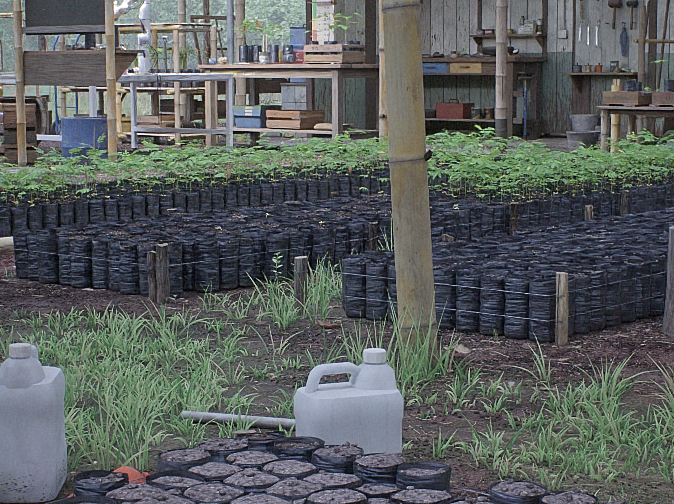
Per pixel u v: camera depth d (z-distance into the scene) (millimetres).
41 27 12120
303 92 17044
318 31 14063
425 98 17886
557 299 4577
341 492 2349
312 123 14507
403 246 4119
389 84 4083
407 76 4060
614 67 16058
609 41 16233
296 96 17116
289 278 5985
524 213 7127
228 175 8055
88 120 12000
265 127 14871
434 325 4161
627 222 6308
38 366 2955
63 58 11994
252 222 6338
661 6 15831
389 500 2347
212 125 14930
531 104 16803
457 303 4809
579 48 16474
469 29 17399
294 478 2463
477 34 17144
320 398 2804
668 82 12330
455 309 4852
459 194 7617
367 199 7320
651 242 5663
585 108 16523
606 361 4323
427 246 4129
